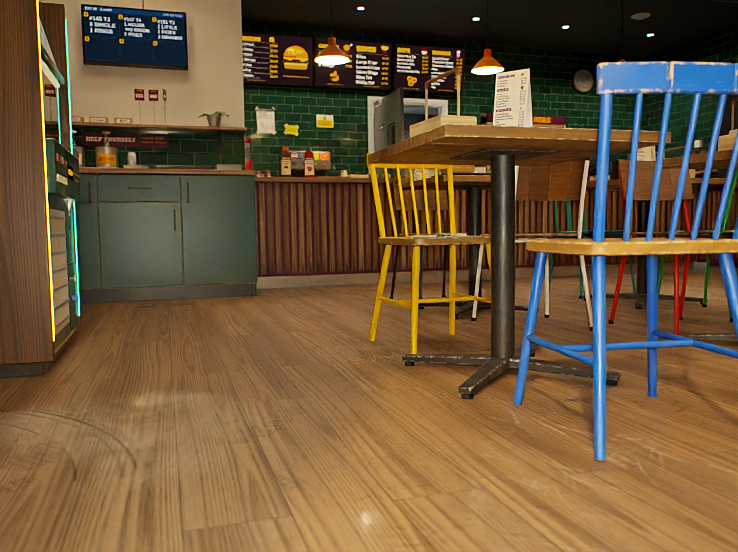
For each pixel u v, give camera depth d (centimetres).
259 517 110.8
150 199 453.0
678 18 770.0
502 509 112.5
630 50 907.9
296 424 163.5
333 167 815.5
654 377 182.9
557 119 891.3
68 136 282.8
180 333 312.5
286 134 795.2
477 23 778.0
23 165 215.1
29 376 222.9
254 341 286.9
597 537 101.9
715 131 134.7
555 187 298.9
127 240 450.2
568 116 912.2
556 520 108.0
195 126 497.0
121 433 158.2
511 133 173.0
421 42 840.1
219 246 469.1
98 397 193.1
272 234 542.5
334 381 209.2
